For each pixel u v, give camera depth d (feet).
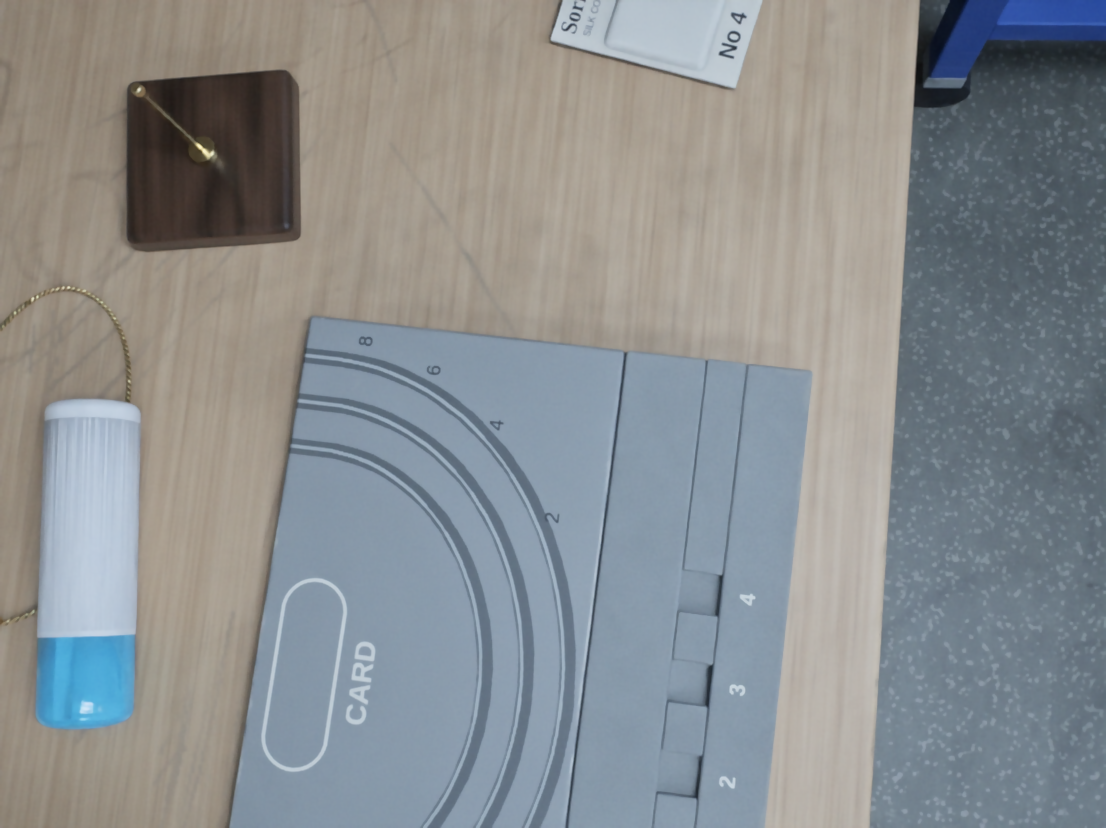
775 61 1.735
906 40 1.722
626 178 1.731
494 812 1.589
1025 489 4.114
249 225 1.710
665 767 1.594
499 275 1.729
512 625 1.620
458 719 1.610
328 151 1.777
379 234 1.753
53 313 1.781
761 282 1.693
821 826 1.588
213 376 1.746
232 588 1.702
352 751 1.617
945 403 4.177
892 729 4.047
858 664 1.612
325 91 1.791
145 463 1.738
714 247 1.706
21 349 1.778
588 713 1.596
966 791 3.999
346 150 1.775
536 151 1.749
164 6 1.833
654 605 1.607
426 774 1.604
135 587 1.654
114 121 1.814
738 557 1.606
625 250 1.717
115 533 1.621
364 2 1.804
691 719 1.583
